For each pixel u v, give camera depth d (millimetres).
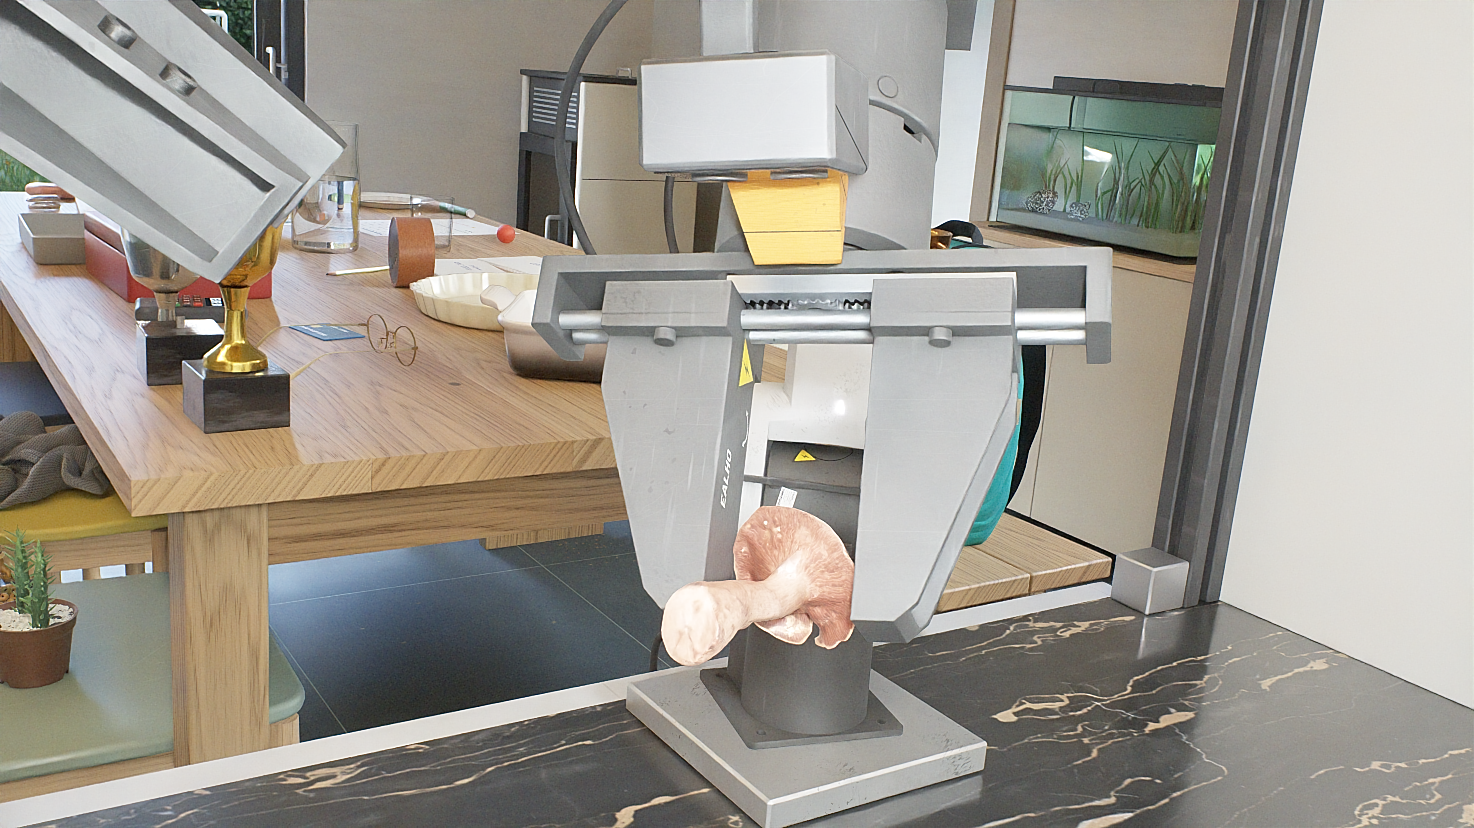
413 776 698
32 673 1334
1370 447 923
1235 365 972
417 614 2703
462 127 5080
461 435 1253
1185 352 995
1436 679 896
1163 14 3346
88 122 249
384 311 1788
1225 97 951
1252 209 940
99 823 636
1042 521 3314
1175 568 996
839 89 280
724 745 718
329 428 1242
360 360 1510
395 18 4849
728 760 703
